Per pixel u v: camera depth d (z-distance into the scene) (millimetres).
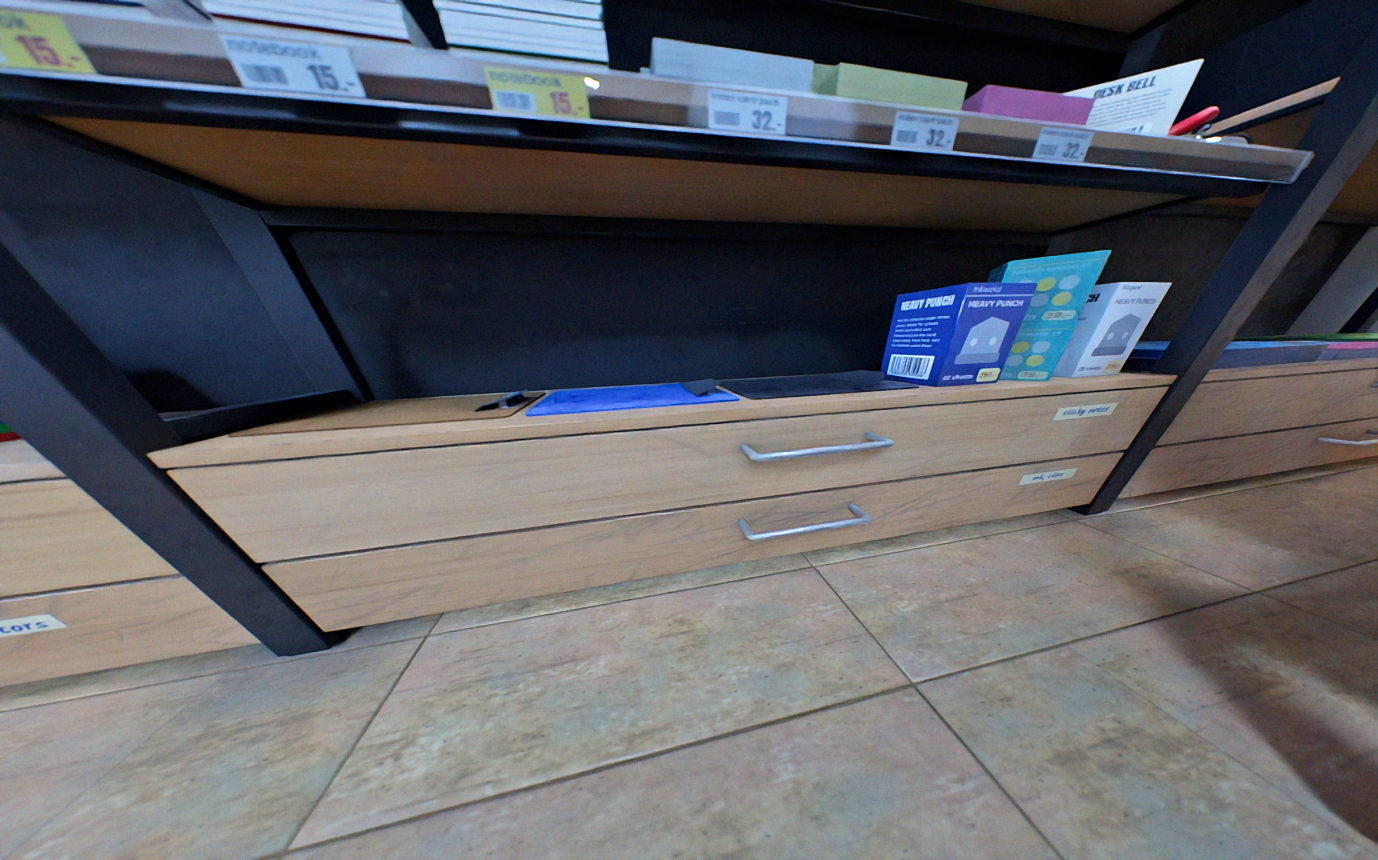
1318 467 697
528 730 270
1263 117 376
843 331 551
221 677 323
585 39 208
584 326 465
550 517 332
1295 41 365
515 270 418
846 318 542
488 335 446
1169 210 640
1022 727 260
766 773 238
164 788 241
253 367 409
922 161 274
